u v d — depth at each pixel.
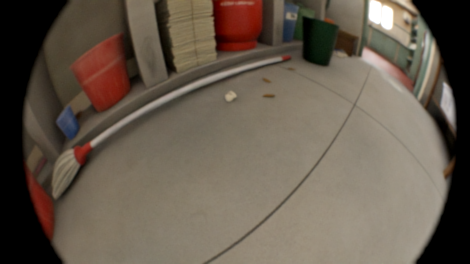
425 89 0.502
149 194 0.277
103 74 0.346
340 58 0.964
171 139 0.388
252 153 0.351
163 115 0.462
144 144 0.378
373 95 0.561
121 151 0.360
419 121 0.424
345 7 0.892
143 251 0.185
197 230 0.232
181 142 0.380
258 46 0.819
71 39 0.220
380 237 0.157
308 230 0.221
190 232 0.229
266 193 0.283
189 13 0.426
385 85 0.705
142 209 0.251
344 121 0.417
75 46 0.269
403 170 0.255
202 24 0.495
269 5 0.635
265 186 0.293
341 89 0.566
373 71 0.895
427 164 0.222
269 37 0.797
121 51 0.391
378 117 0.434
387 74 0.973
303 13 0.865
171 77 0.554
